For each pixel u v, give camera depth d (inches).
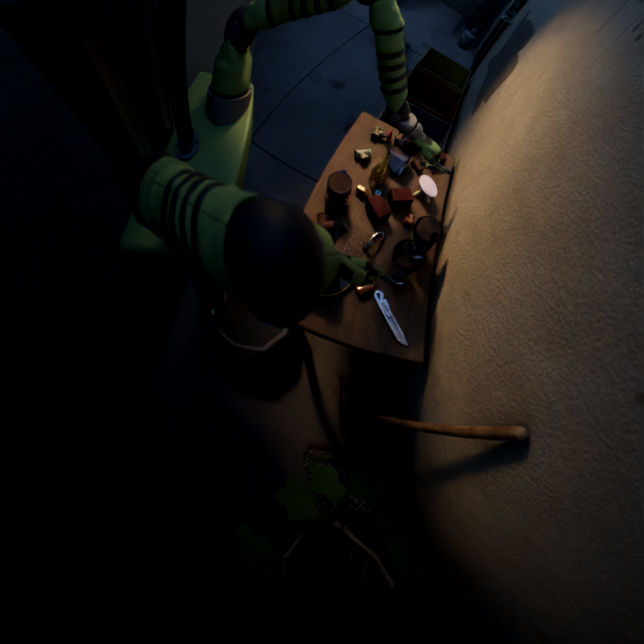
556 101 26.06
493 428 12.09
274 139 42.57
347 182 27.06
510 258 20.34
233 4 12.25
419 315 27.08
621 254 13.07
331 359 31.14
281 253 4.41
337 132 60.52
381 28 20.86
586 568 4.16
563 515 7.36
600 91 20.90
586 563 4.47
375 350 20.65
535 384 13.06
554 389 12.04
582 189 17.41
